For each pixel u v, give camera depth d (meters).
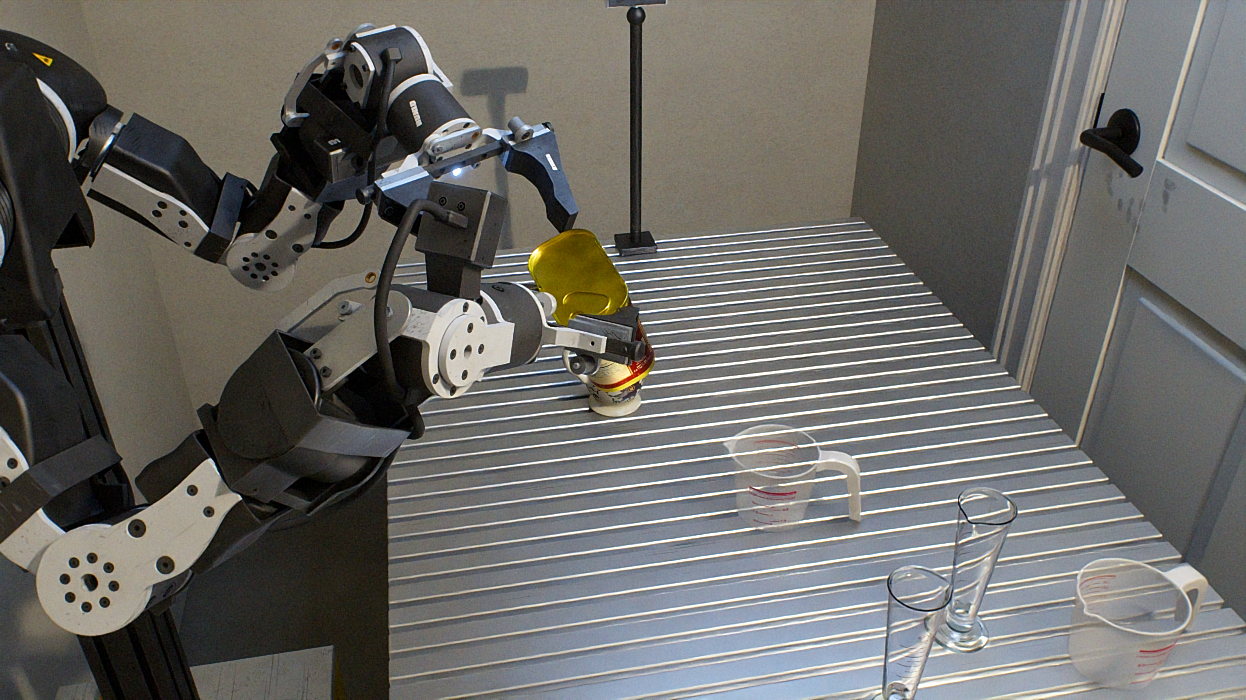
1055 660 0.950
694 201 2.189
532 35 1.938
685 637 0.979
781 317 1.478
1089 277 1.475
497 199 0.587
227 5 1.804
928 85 1.870
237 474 0.547
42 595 0.557
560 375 1.354
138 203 0.874
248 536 0.582
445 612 1.001
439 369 0.563
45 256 0.713
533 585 1.037
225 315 2.110
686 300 1.523
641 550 1.084
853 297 1.526
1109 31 1.361
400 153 0.874
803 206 2.248
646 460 1.200
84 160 0.843
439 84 0.802
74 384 0.809
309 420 0.535
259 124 1.923
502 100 1.991
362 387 0.630
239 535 0.560
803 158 2.187
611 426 1.257
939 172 1.867
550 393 1.319
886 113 2.050
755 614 0.995
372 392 0.617
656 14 1.964
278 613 1.946
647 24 1.970
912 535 1.088
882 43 2.032
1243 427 1.235
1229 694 0.919
